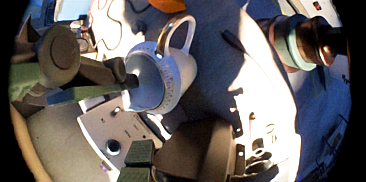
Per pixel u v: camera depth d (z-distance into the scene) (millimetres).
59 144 132
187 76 99
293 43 217
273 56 106
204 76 160
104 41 238
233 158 112
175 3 113
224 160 87
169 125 221
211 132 128
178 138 148
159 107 89
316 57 109
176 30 154
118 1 179
